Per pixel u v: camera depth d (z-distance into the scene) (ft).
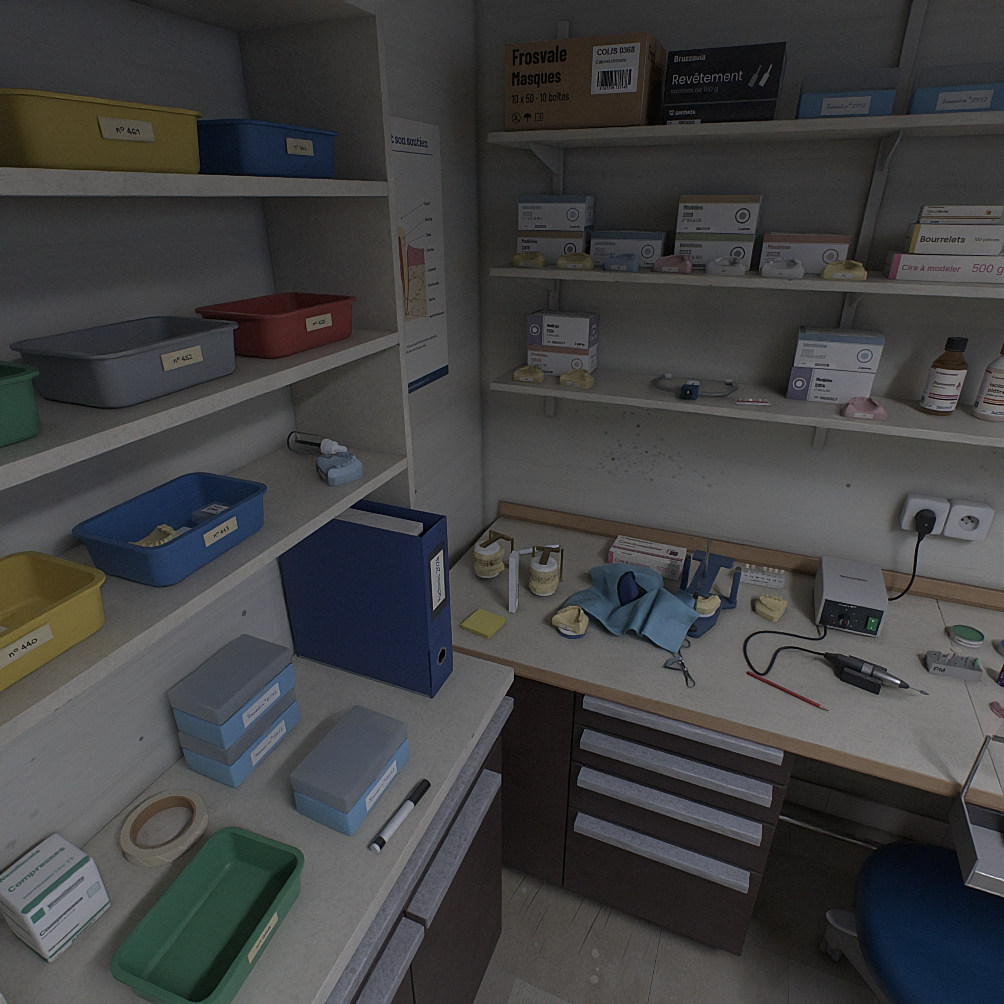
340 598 3.552
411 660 3.529
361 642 3.633
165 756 3.133
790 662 4.360
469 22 4.622
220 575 2.325
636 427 5.481
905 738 3.746
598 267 4.603
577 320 4.916
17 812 2.486
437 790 3.037
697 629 4.621
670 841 4.605
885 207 4.202
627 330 5.179
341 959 2.382
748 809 4.184
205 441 3.034
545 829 5.069
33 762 2.512
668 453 5.462
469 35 4.653
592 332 5.013
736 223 4.240
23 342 2.015
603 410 5.536
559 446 5.842
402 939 2.950
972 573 4.899
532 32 4.591
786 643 4.546
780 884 5.638
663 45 4.319
